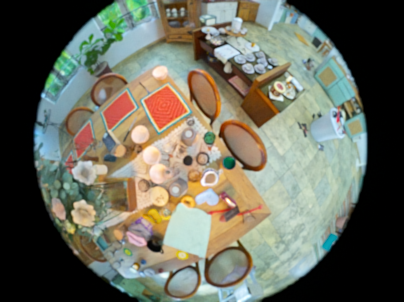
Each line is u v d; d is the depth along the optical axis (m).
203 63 1.890
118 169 0.800
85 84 1.725
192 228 0.707
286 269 1.086
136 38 1.713
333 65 1.066
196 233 0.698
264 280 1.079
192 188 0.762
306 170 1.475
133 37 1.648
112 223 0.711
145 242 0.641
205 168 0.785
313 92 1.748
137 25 1.503
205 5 1.469
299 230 1.279
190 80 0.931
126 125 0.866
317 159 1.495
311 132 1.579
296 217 1.338
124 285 0.741
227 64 1.515
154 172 0.745
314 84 1.793
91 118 0.902
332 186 1.368
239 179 0.763
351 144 1.483
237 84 1.600
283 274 1.054
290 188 1.441
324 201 1.332
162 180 0.728
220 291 0.919
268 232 1.329
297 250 1.180
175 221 0.719
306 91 1.750
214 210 0.729
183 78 1.833
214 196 0.739
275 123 1.636
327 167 1.451
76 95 1.713
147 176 0.783
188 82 0.962
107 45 1.187
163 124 0.850
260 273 1.145
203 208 0.734
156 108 0.878
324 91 1.756
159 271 0.611
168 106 0.877
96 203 0.348
